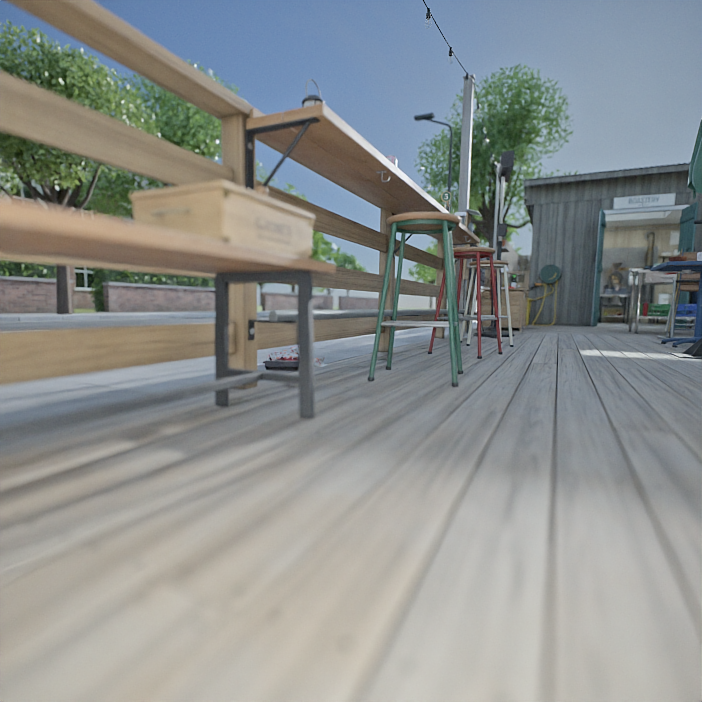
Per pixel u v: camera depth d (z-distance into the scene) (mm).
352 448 1017
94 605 479
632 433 1173
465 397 1608
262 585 517
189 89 1403
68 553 576
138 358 1291
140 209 1050
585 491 796
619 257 10550
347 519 679
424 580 530
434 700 369
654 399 1619
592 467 917
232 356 1692
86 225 635
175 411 1337
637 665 409
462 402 1538
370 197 2575
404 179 2230
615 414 1379
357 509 713
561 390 1771
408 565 561
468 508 721
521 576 541
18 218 556
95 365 1172
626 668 405
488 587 518
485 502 744
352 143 1720
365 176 2157
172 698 368
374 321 2930
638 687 385
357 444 1046
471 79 4344
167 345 1384
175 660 406
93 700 364
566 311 8402
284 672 395
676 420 1316
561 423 1263
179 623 453
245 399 1518
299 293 1240
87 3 1041
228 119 1597
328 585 519
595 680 391
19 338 1002
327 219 2266
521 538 630
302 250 1240
